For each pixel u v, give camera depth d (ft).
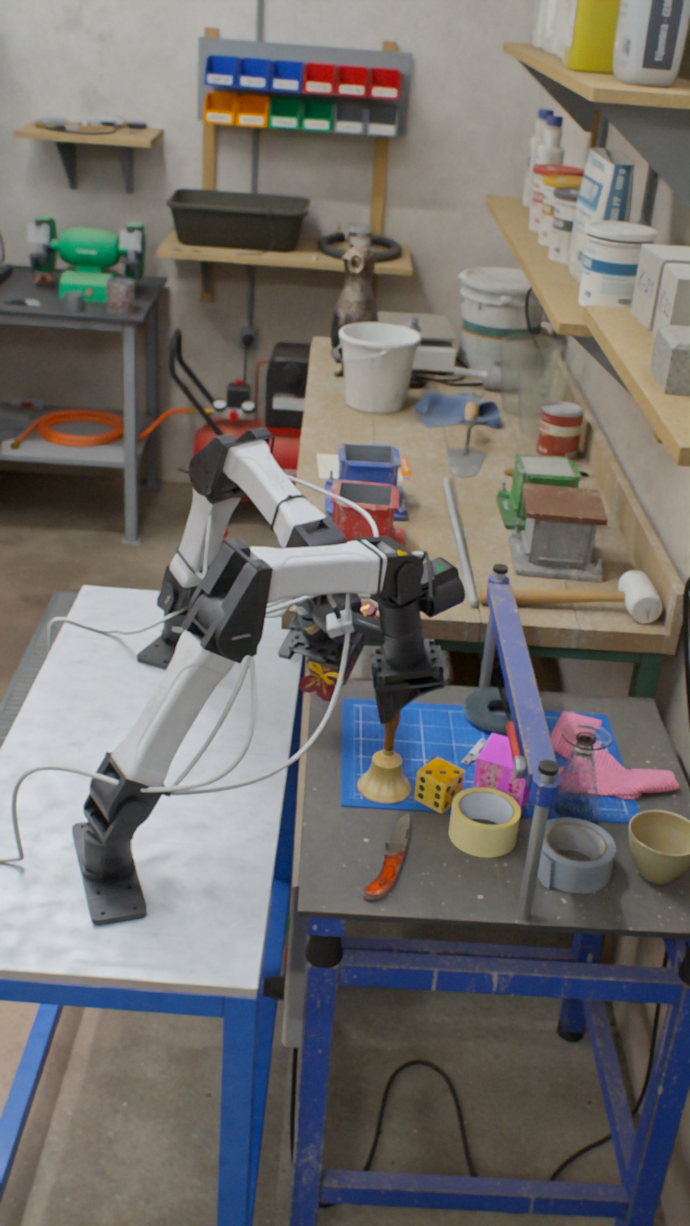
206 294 14.914
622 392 9.194
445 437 9.948
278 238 13.554
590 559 7.740
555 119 9.939
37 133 13.164
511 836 5.755
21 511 14.913
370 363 10.078
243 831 5.700
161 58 13.832
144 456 15.927
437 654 5.797
